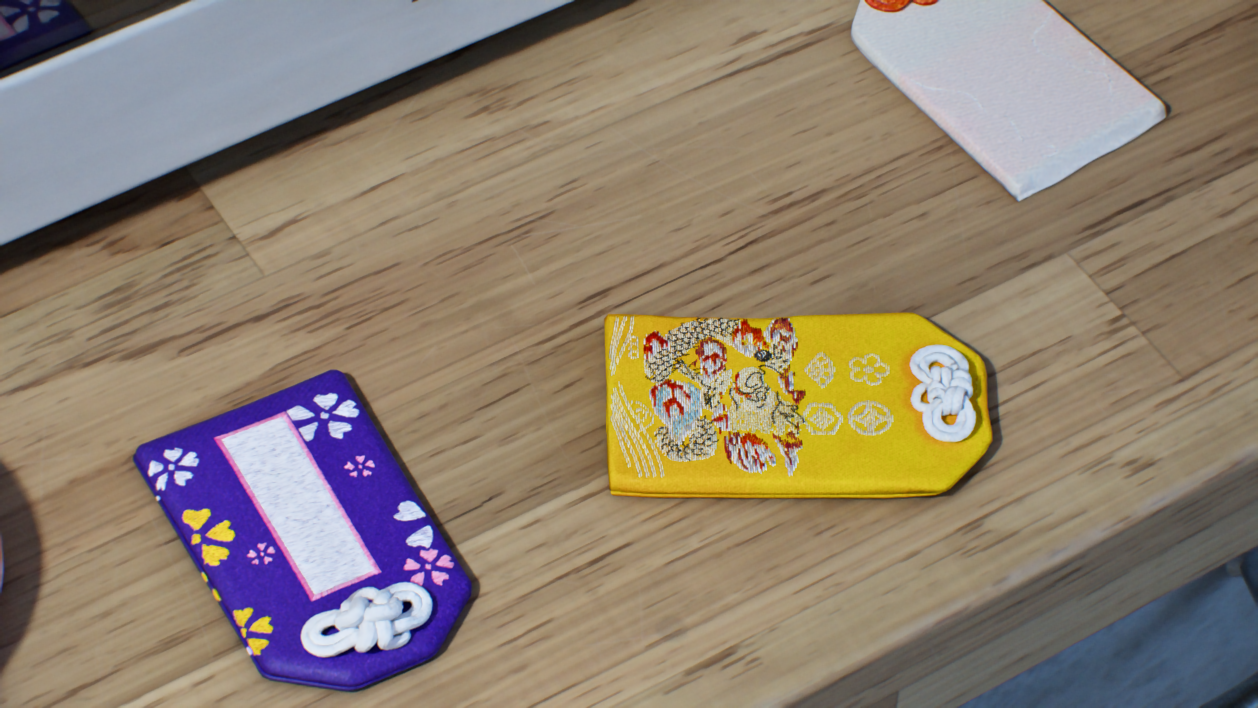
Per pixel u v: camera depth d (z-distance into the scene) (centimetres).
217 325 75.3
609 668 69.8
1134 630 86.0
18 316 75.4
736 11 81.9
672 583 71.2
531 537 71.8
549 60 80.7
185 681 69.3
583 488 72.7
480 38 78.8
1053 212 78.0
